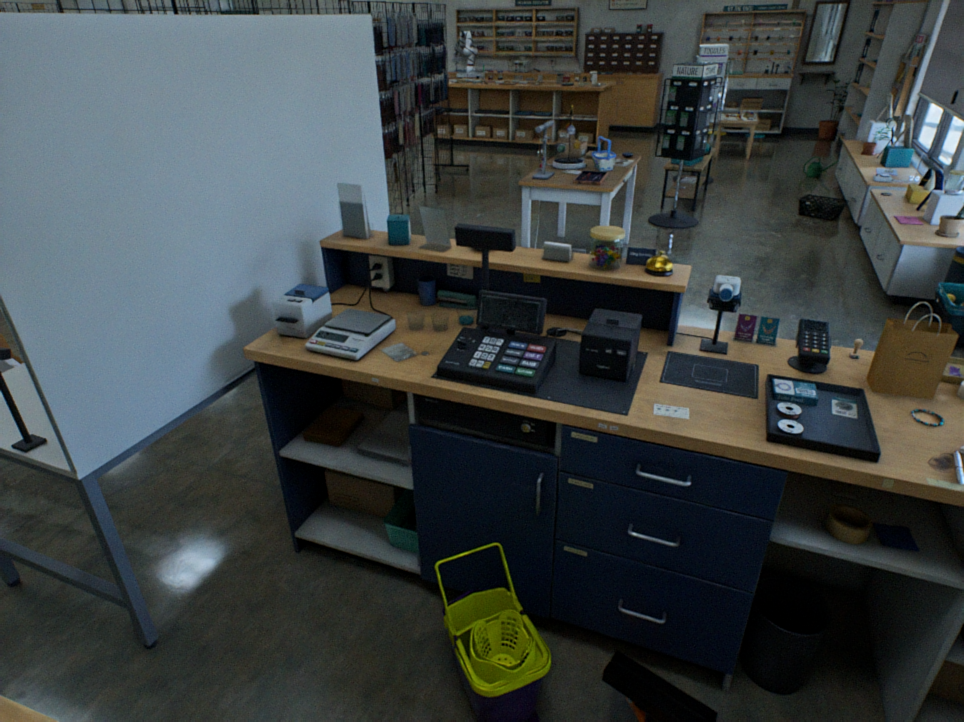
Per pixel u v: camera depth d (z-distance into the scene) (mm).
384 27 5696
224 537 2522
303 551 2448
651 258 1935
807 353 1751
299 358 1921
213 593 2281
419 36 6812
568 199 4555
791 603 1974
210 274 1984
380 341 2015
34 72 1433
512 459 1792
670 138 5790
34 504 2716
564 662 2020
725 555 1673
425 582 2306
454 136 10042
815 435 1538
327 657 2047
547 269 1989
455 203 6952
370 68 2547
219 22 1851
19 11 9276
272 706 1910
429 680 1972
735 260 5244
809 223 6105
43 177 1487
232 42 1905
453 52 11268
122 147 1647
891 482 1412
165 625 2168
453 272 2247
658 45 10310
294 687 1960
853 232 5837
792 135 10279
